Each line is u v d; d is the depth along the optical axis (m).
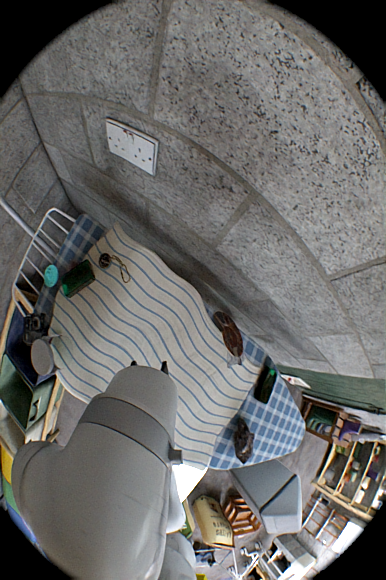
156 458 0.080
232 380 0.480
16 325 0.574
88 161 0.399
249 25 0.055
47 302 0.369
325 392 1.112
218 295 0.729
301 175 0.180
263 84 0.112
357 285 0.231
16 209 0.397
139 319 0.434
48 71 0.108
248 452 0.390
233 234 0.380
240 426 0.443
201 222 0.410
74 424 1.018
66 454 0.059
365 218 0.142
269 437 0.494
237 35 0.072
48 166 0.471
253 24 0.052
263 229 0.313
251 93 0.130
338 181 0.143
